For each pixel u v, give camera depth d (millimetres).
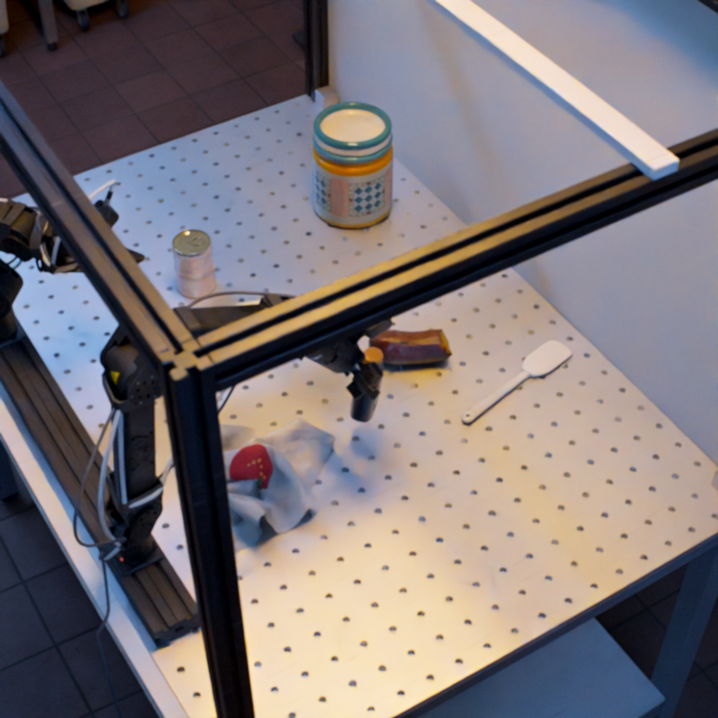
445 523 2115
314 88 2913
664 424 2265
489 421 2270
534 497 2153
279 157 2796
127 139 4227
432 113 2580
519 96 2290
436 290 1304
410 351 2328
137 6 4828
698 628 2380
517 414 2281
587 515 2126
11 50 4623
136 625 1975
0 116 1472
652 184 1391
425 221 2647
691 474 2186
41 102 4384
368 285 1282
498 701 2537
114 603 2006
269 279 2523
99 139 4228
